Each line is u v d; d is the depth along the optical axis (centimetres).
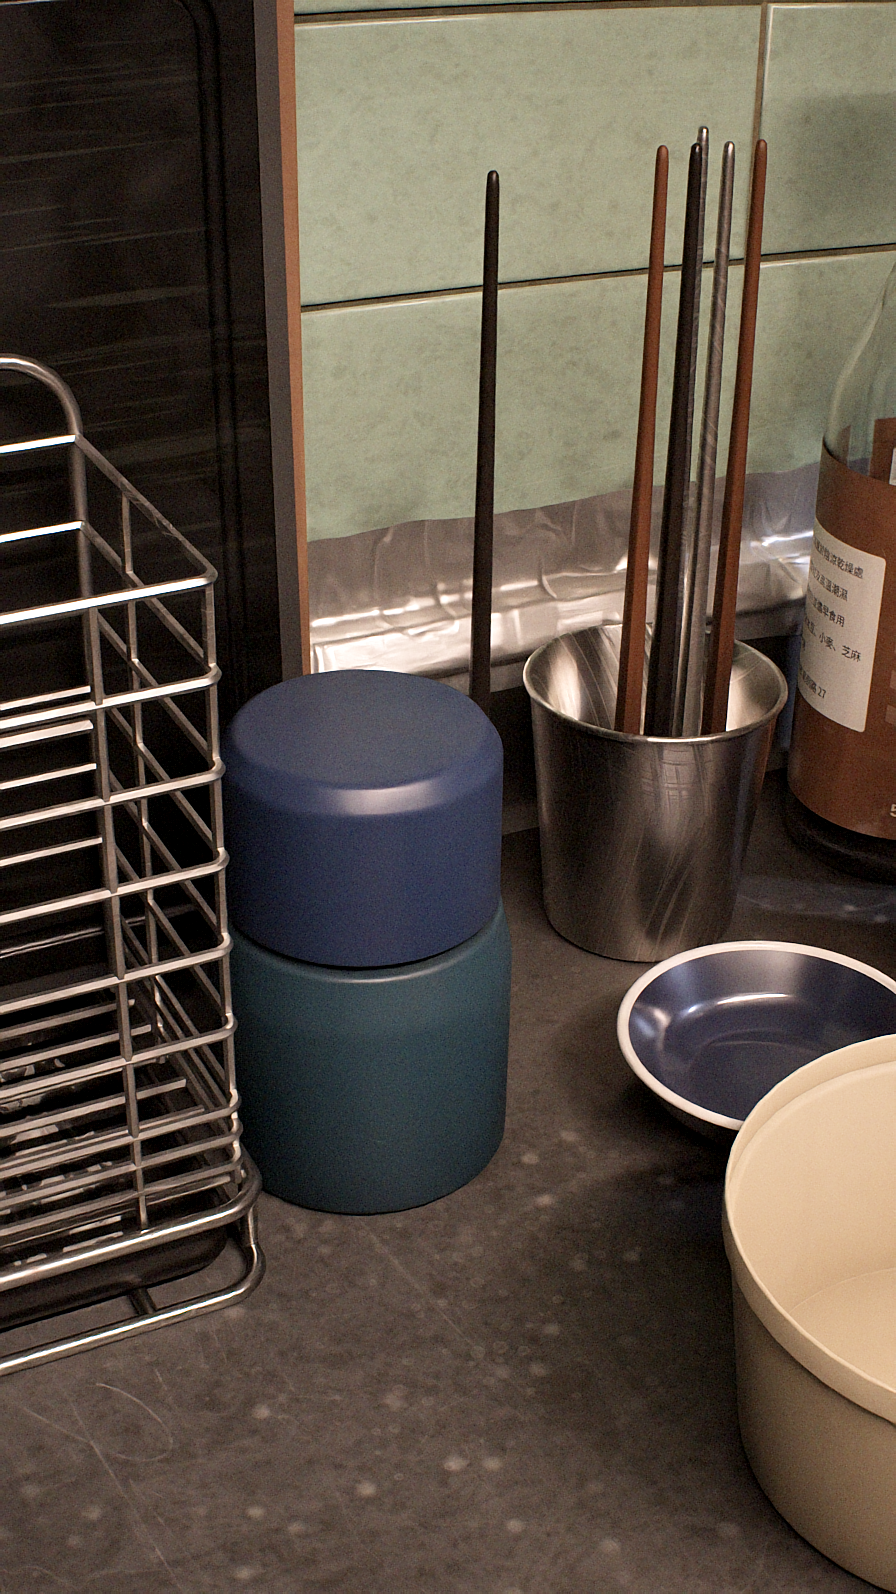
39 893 49.9
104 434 45.7
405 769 43.7
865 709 59.1
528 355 57.9
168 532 39.0
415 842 43.6
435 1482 41.1
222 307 45.9
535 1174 49.9
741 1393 40.9
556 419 59.3
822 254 61.0
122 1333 44.3
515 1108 52.2
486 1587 38.7
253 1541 39.6
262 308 46.2
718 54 55.8
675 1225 48.3
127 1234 43.4
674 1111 49.5
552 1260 47.2
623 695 54.8
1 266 42.9
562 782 55.8
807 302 61.3
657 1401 43.2
